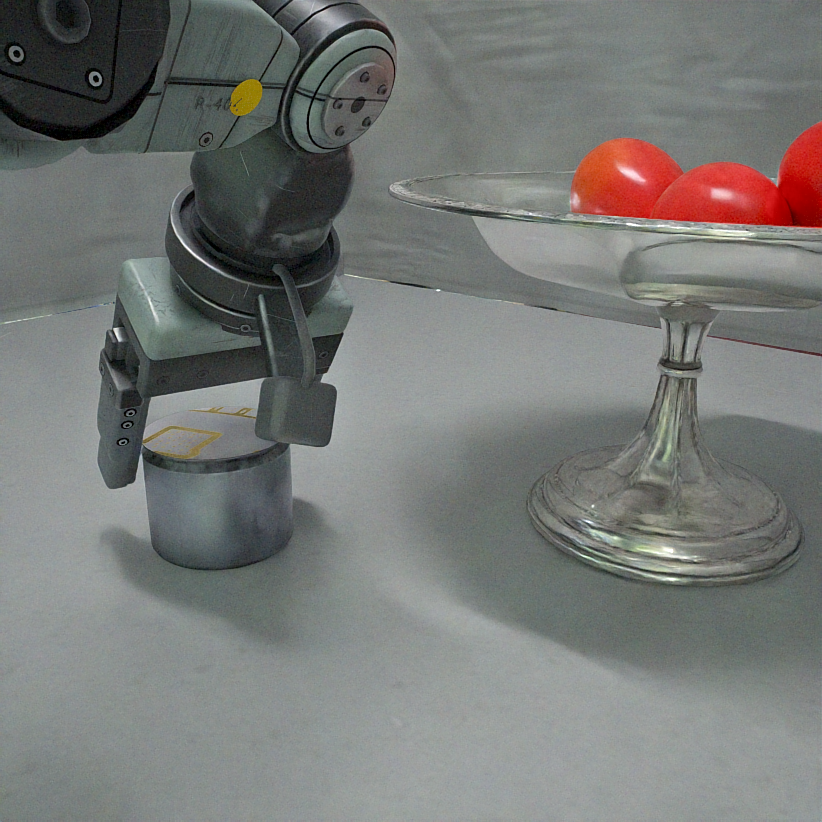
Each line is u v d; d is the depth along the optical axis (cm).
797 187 28.1
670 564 32.3
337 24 20.8
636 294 27.6
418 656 27.8
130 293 27.2
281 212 24.6
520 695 26.0
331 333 30.9
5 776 22.3
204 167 24.8
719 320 69.9
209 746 23.6
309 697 25.7
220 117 20.0
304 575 32.6
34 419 48.5
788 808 21.7
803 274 25.5
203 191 25.0
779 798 22.1
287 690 26.0
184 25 17.3
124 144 18.5
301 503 38.6
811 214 28.2
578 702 25.7
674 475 34.9
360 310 77.3
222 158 24.4
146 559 33.5
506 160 78.2
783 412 52.0
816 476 42.6
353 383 56.1
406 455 44.4
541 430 48.3
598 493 35.4
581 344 67.0
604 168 34.2
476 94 78.2
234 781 22.4
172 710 25.0
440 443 46.1
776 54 62.0
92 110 14.1
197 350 27.8
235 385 55.3
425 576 32.7
